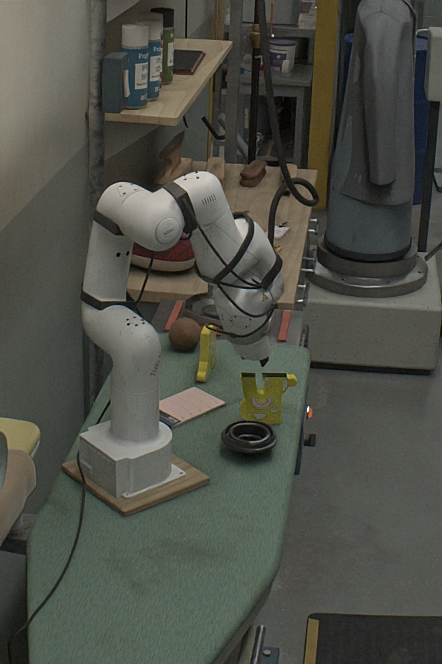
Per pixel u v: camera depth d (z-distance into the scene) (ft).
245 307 5.865
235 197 11.024
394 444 11.743
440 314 13.187
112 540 5.190
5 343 6.752
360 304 13.282
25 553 5.397
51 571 4.878
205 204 5.569
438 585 9.112
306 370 7.240
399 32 12.646
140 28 8.503
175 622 4.551
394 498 10.637
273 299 5.993
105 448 5.577
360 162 13.296
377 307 13.256
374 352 13.379
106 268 5.808
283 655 8.128
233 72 12.358
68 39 7.901
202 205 5.563
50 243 7.732
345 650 8.146
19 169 6.904
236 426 6.161
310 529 10.072
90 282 5.806
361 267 13.524
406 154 13.078
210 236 5.651
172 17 9.458
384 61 12.569
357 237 13.484
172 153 11.164
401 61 12.889
